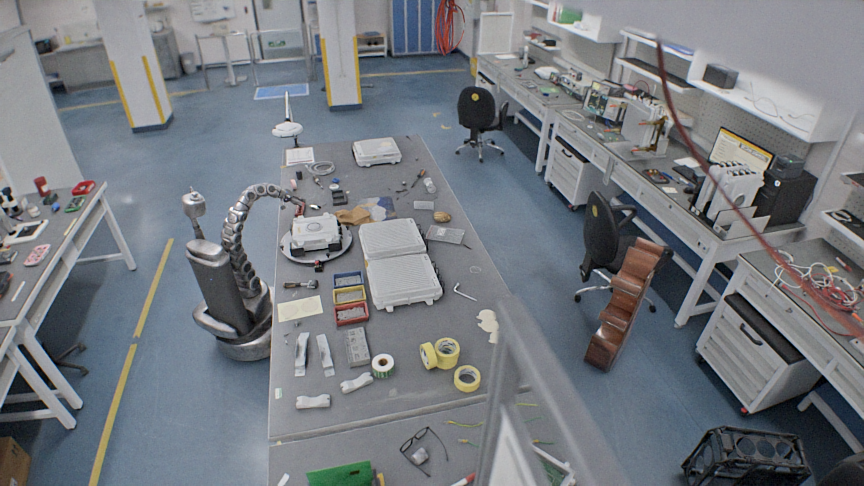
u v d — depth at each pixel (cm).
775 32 25.4
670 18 34.1
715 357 274.8
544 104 467.4
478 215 444.8
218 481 227.6
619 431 255.2
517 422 77.5
